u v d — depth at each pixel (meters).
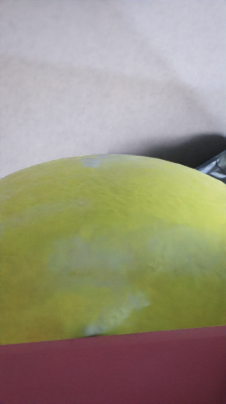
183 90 0.399
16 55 0.348
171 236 0.130
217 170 0.408
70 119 0.378
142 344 0.096
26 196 0.136
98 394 0.086
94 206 0.131
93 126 0.386
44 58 0.355
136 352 0.094
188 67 0.393
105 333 0.122
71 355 0.095
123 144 0.400
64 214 0.131
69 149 0.387
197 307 0.127
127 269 0.126
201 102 0.408
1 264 0.130
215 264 0.130
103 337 0.101
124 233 0.129
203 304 0.128
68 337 0.122
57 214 0.131
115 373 0.090
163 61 0.384
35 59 0.353
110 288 0.125
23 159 0.378
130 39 0.369
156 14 0.369
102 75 0.373
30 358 0.095
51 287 0.126
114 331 0.122
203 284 0.128
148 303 0.125
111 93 0.381
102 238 0.128
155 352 0.094
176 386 0.086
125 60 0.374
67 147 0.386
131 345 0.096
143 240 0.128
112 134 0.394
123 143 0.400
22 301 0.127
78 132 0.384
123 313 0.123
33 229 0.130
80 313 0.123
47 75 0.360
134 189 0.135
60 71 0.362
